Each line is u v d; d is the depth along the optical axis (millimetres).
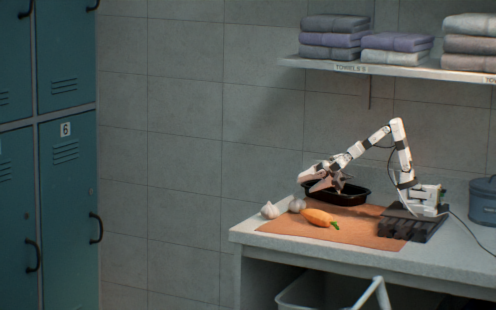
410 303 2919
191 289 3413
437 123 2888
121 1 3310
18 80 2593
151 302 3505
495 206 2839
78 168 2894
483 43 2481
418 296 2905
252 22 3100
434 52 2850
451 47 2520
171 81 3282
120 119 3408
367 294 1184
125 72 3359
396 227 2516
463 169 2880
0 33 2504
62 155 2809
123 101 3387
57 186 2809
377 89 2953
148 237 3453
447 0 2802
